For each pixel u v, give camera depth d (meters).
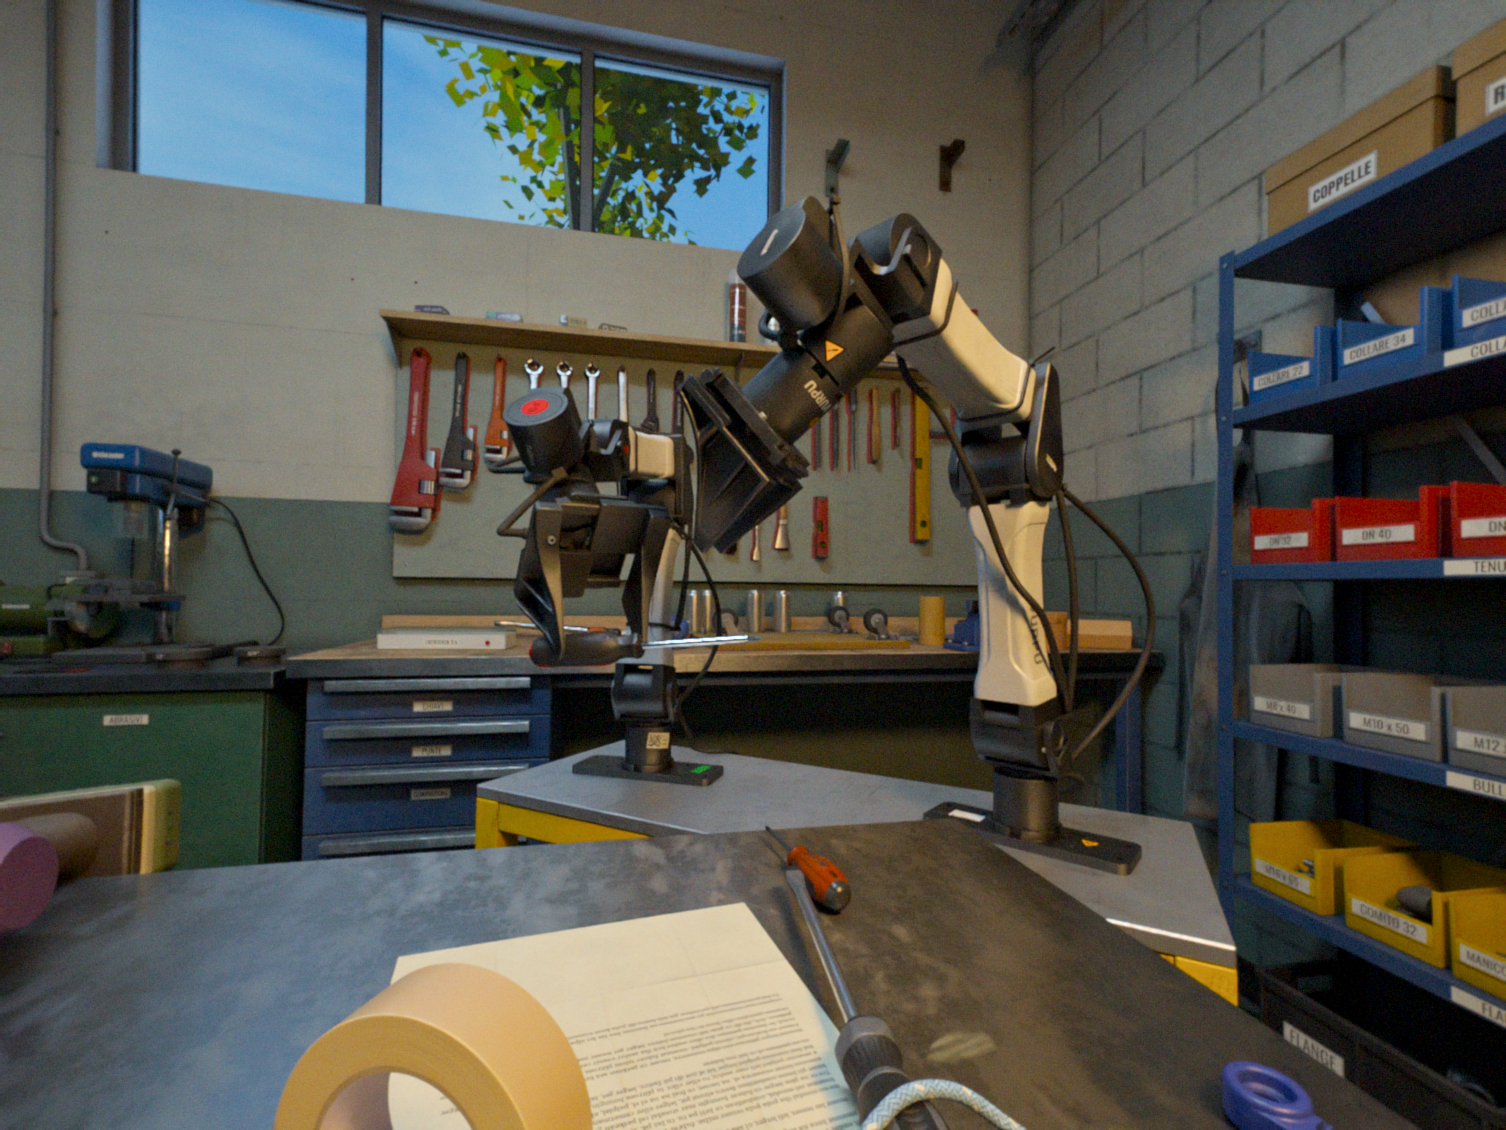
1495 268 1.356
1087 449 2.458
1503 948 1.146
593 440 0.648
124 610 2.132
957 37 2.765
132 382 2.146
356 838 1.635
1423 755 1.170
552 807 0.803
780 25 2.608
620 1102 0.285
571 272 2.431
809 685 2.595
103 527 2.125
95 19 2.144
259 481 2.214
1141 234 2.233
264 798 1.690
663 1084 0.295
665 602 0.917
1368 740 1.248
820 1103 0.285
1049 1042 0.328
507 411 0.595
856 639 2.061
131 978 0.374
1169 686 2.088
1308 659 1.681
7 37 2.097
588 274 2.443
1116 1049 0.324
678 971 0.380
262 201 2.230
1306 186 1.410
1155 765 2.137
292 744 1.830
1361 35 1.607
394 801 1.659
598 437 0.680
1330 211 1.308
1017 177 2.813
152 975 0.377
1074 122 2.569
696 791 0.845
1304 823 1.491
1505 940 1.147
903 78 2.712
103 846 0.514
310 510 2.244
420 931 0.423
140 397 2.150
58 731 1.588
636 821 0.745
